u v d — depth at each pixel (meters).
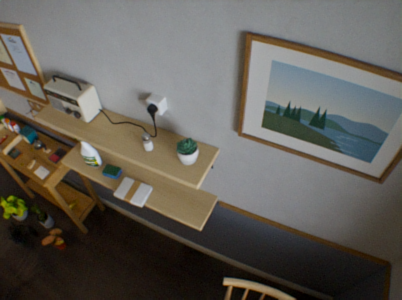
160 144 1.142
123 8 0.834
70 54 1.130
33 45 1.213
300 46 0.653
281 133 0.901
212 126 1.048
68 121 1.258
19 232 2.112
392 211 0.910
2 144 1.853
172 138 1.162
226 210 1.467
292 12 0.619
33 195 2.458
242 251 1.784
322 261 1.413
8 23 1.162
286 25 0.650
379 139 0.730
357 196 0.946
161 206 1.365
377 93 0.642
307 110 0.789
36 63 1.285
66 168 1.807
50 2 0.952
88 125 1.233
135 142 1.153
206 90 0.934
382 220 0.968
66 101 1.178
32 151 1.806
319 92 0.729
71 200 2.225
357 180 0.894
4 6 1.098
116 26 0.903
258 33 0.699
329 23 0.594
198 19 0.752
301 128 0.847
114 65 1.053
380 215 0.955
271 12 0.644
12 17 1.130
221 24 0.732
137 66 1.000
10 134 1.922
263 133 0.939
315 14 0.595
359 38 0.582
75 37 1.036
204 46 0.810
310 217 1.172
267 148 0.996
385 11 0.511
